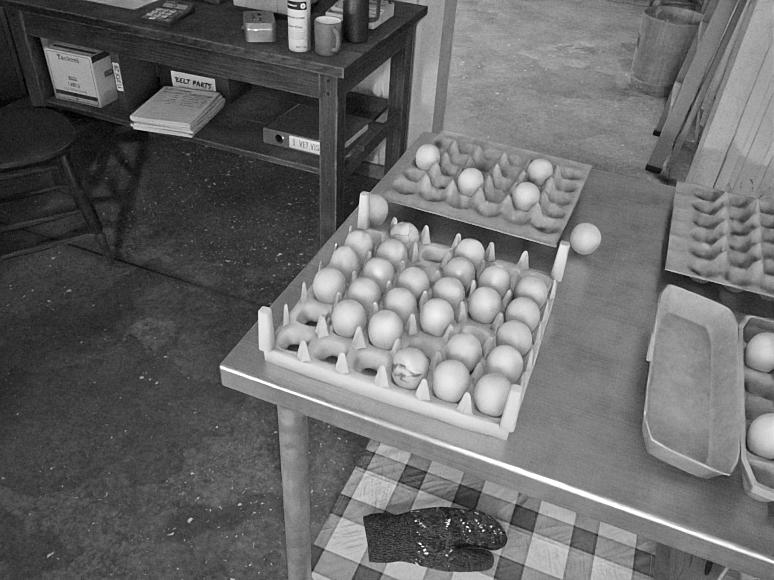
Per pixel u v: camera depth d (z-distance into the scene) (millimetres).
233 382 832
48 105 2492
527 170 1207
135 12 2203
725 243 1036
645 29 3778
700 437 761
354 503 1366
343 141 2143
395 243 944
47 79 2476
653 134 3469
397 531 1285
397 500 1377
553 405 801
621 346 890
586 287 988
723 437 748
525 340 814
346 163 2266
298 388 801
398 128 2655
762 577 674
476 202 1116
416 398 769
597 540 1329
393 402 784
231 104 2544
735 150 2364
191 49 2119
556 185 1193
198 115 2338
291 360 811
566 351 877
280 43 2042
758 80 2217
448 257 954
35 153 2083
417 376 767
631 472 730
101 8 2217
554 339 894
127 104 2432
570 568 1280
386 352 826
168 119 2298
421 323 856
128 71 2392
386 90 2746
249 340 862
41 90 2464
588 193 1210
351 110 2559
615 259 1049
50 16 2205
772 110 2250
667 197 1213
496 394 737
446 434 758
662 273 1026
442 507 1330
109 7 2230
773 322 889
